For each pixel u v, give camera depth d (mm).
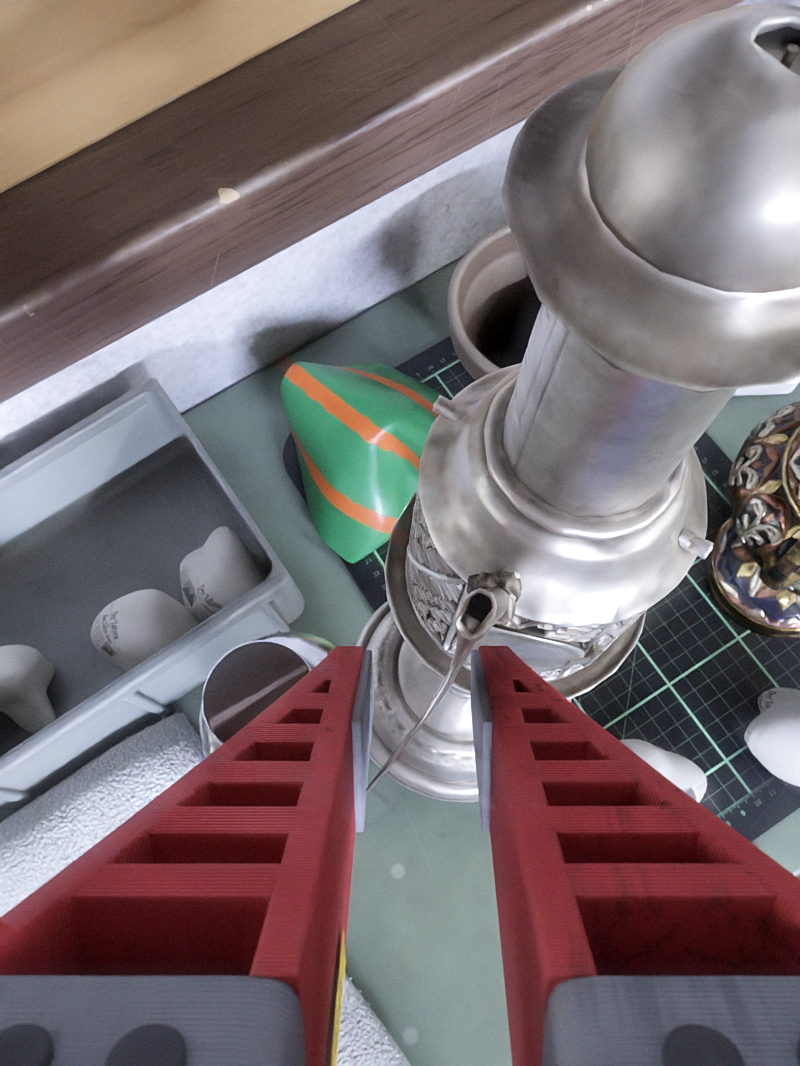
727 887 62
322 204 183
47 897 61
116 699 439
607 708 485
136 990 52
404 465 510
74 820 454
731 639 494
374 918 456
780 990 52
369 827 474
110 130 175
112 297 172
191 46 170
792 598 472
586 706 486
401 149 183
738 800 462
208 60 175
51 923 60
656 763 430
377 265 573
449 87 177
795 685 482
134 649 467
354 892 462
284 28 179
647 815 72
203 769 80
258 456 565
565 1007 51
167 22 164
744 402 553
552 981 53
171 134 175
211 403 583
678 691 486
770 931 62
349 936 454
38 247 167
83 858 66
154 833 70
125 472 551
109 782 461
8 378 174
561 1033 50
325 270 548
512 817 73
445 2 184
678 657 493
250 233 179
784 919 60
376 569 526
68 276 164
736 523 406
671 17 196
